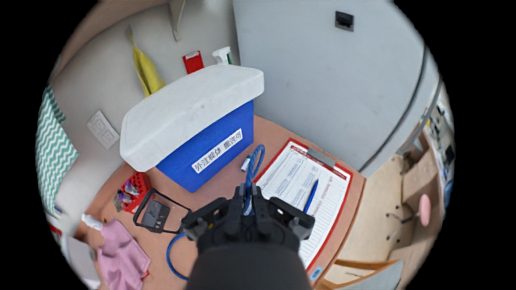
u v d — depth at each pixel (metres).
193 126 0.167
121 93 0.224
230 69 0.254
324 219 0.218
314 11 0.132
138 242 0.203
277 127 0.414
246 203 0.181
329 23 0.135
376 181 0.962
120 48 0.144
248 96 0.213
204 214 0.108
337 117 0.288
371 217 0.749
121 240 0.192
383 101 0.156
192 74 0.279
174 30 0.224
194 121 0.164
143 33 0.168
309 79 0.280
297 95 0.344
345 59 0.174
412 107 0.090
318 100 0.303
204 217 0.108
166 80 0.320
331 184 0.265
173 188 0.308
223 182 0.309
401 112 0.124
